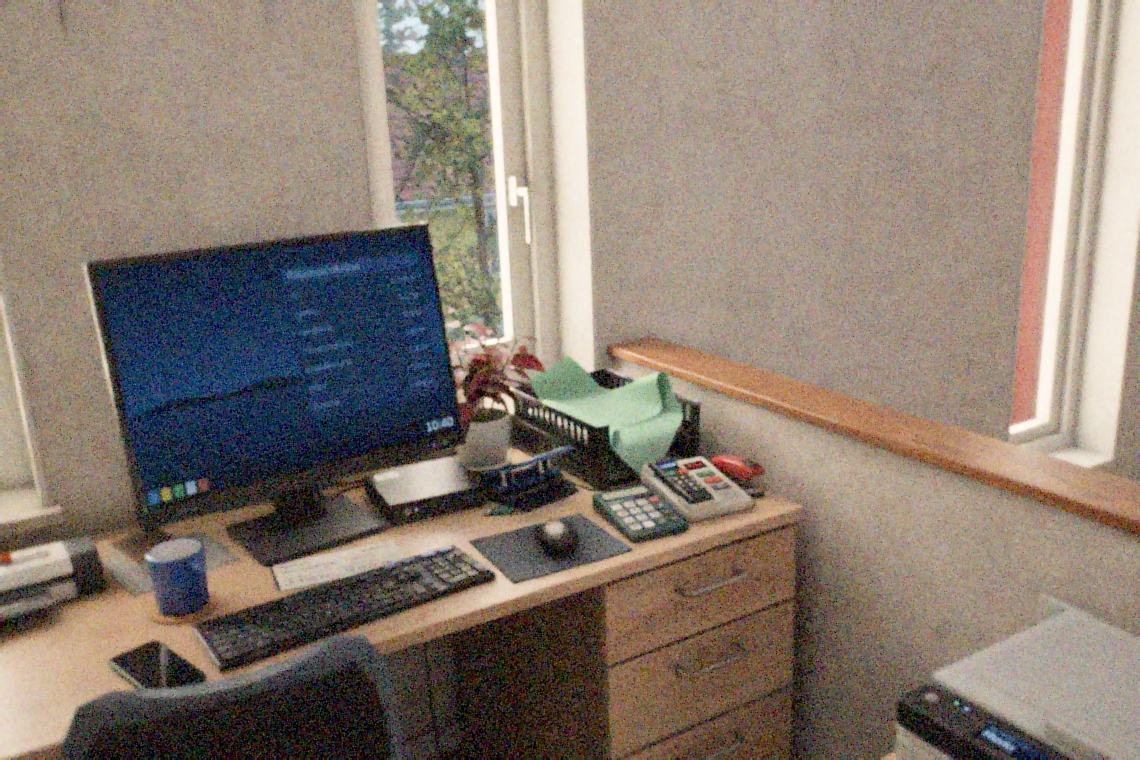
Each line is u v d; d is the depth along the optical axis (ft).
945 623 5.352
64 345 5.735
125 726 3.783
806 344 8.820
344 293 5.653
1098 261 11.552
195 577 4.906
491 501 6.221
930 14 8.765
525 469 6.423
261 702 3.871
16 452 6.169
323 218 6.359
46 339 5.680
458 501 6.060
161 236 5.882
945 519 5.232
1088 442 12.044
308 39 6.082
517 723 6.637
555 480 6.383
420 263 5.938
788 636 6.160
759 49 7.874
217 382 5.235
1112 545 4.453
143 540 5.704
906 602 5.566
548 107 7.570
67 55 5.443
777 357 8.671
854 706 6.075
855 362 9.196
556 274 7.910
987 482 4.903
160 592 4.875
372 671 4.263
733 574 5.798
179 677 4.355
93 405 5.882
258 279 5.362
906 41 8.682
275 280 5.417
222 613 4.962
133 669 4.432
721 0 7.590
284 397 5.449
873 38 8.475
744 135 7.975
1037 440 11.937
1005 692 3.790
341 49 6.196
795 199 8.398
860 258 8.946
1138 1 10.682
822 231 8.636
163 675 4.375
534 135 7.558
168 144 5.798
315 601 4.924
